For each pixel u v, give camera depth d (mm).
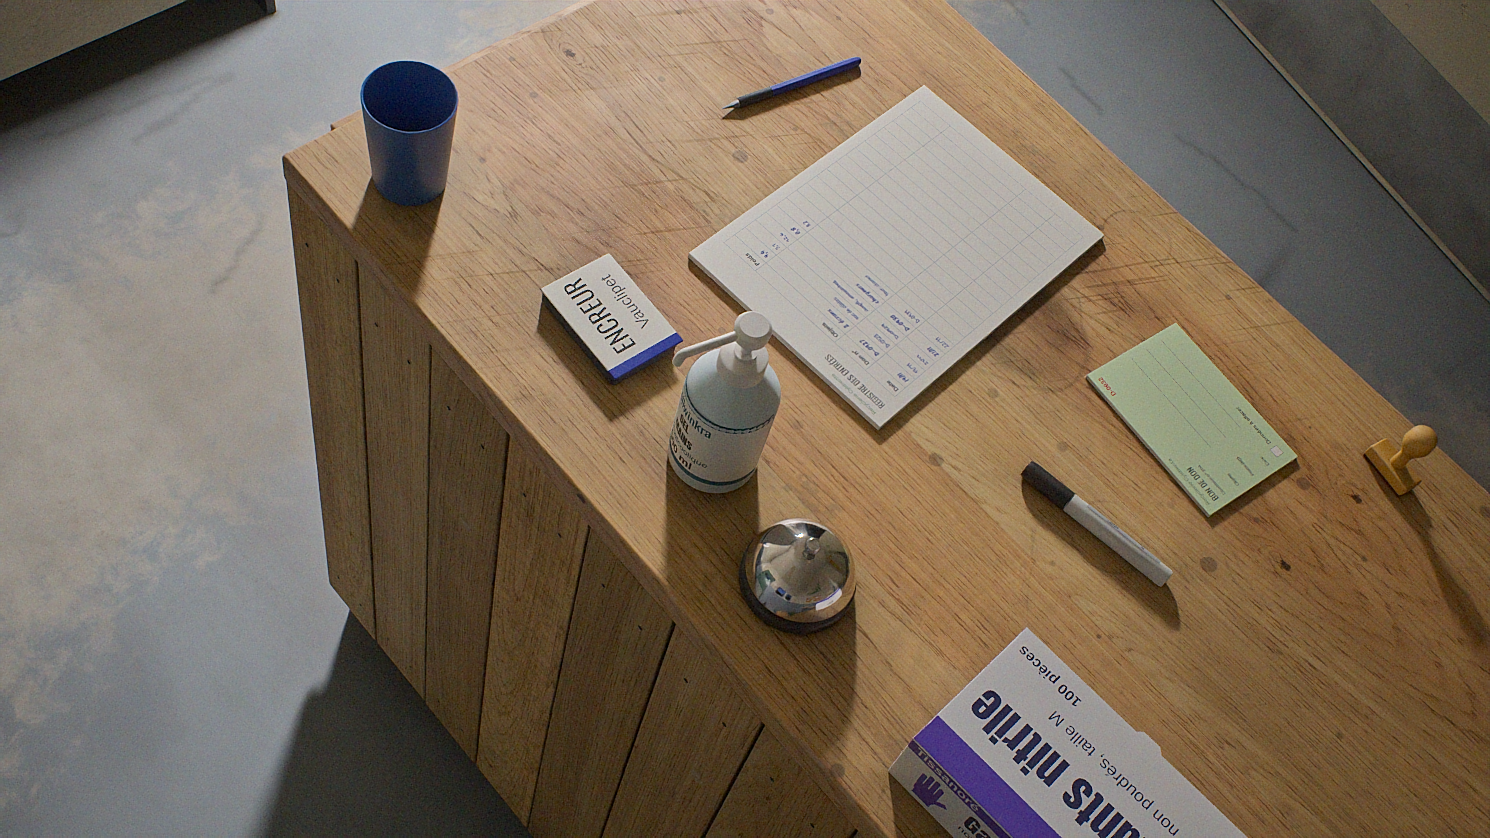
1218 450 1270
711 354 1107
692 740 1252
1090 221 1374
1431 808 1149
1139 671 1162
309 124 2405
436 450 1355
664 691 1242
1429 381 2544
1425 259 2678
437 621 1646
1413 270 2660
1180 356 1312
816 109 1383
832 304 1273
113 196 2279
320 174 1255
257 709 1946
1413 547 1262
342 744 1943
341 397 1484
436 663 1742
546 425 1177
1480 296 2658
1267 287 2583
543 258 1252
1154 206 1396
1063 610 1177
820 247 1299
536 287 1237
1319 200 2703
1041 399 1270
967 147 1384
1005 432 1247
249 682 1961
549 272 1247
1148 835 1028
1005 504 1214
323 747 1937
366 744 1948
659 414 1199
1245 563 1226
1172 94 2769
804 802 1142
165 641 1968
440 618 1631
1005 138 1405
